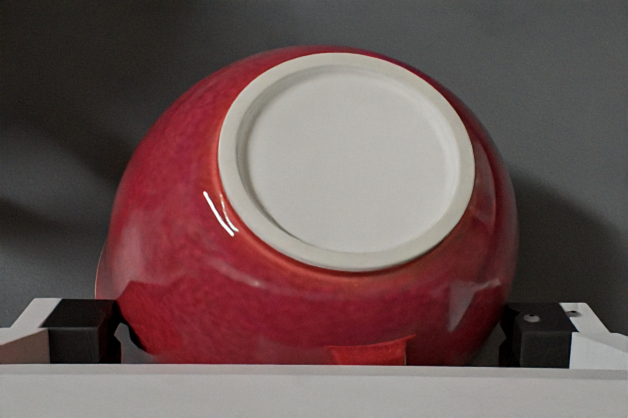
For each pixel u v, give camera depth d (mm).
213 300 149
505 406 117
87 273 210
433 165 154
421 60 247
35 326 162
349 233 147
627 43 259
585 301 224
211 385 121
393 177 152
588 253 230
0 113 224
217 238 147
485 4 258
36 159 220
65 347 163
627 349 153
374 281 145
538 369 129
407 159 154
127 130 227
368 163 153
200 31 242
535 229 231
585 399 119
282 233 142
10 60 230
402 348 150
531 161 239
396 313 147
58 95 228
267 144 151
